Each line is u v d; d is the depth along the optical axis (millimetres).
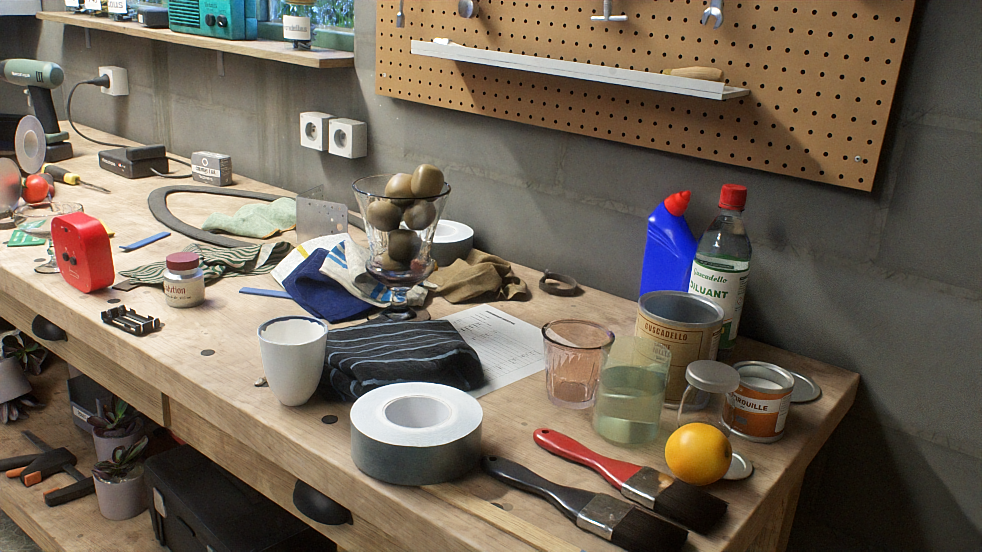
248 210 1560
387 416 863
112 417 1846
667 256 1178
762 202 1150
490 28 1341
